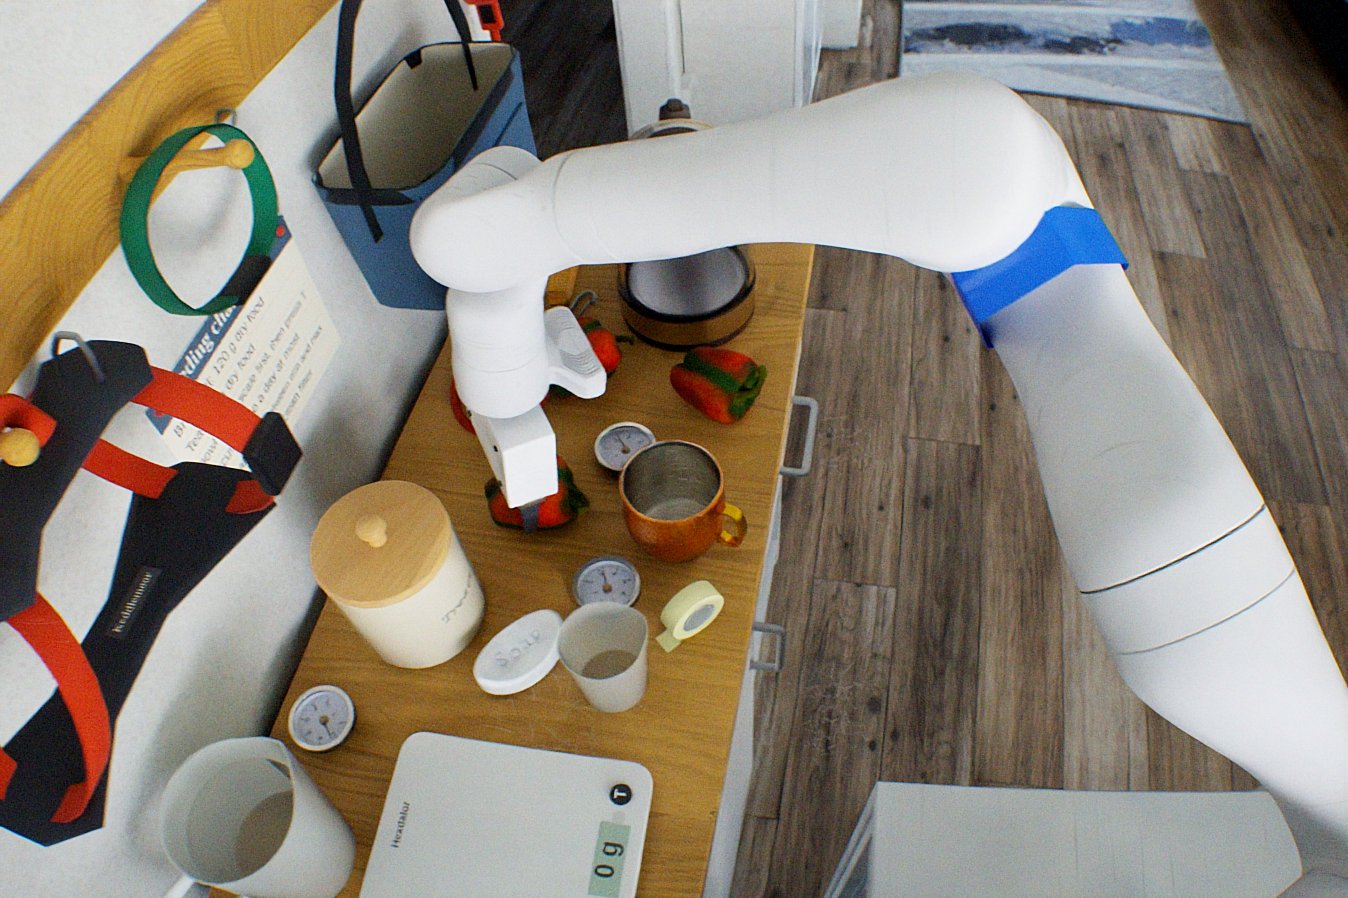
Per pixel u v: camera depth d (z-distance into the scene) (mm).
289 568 830
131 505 541
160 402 438
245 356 725
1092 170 2494
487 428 736
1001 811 668
